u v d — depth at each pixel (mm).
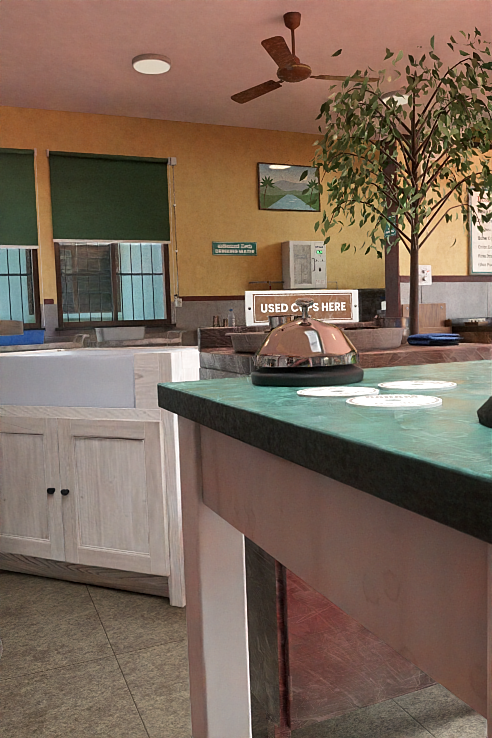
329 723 1508
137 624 2057
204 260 6417
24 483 2394
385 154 2841
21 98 5452
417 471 206
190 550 495
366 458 233
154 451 2139
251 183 6574
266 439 316
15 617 2133
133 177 6078
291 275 6577
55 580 2444
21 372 2380
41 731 1511
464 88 5588
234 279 6553
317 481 307
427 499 202
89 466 2264
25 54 4582
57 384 2315
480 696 209
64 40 4386
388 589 256
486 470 183
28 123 5702
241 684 499
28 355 2589
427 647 235
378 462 226
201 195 6370
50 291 5851
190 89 5408
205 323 6448
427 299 4509
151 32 4322
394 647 255
